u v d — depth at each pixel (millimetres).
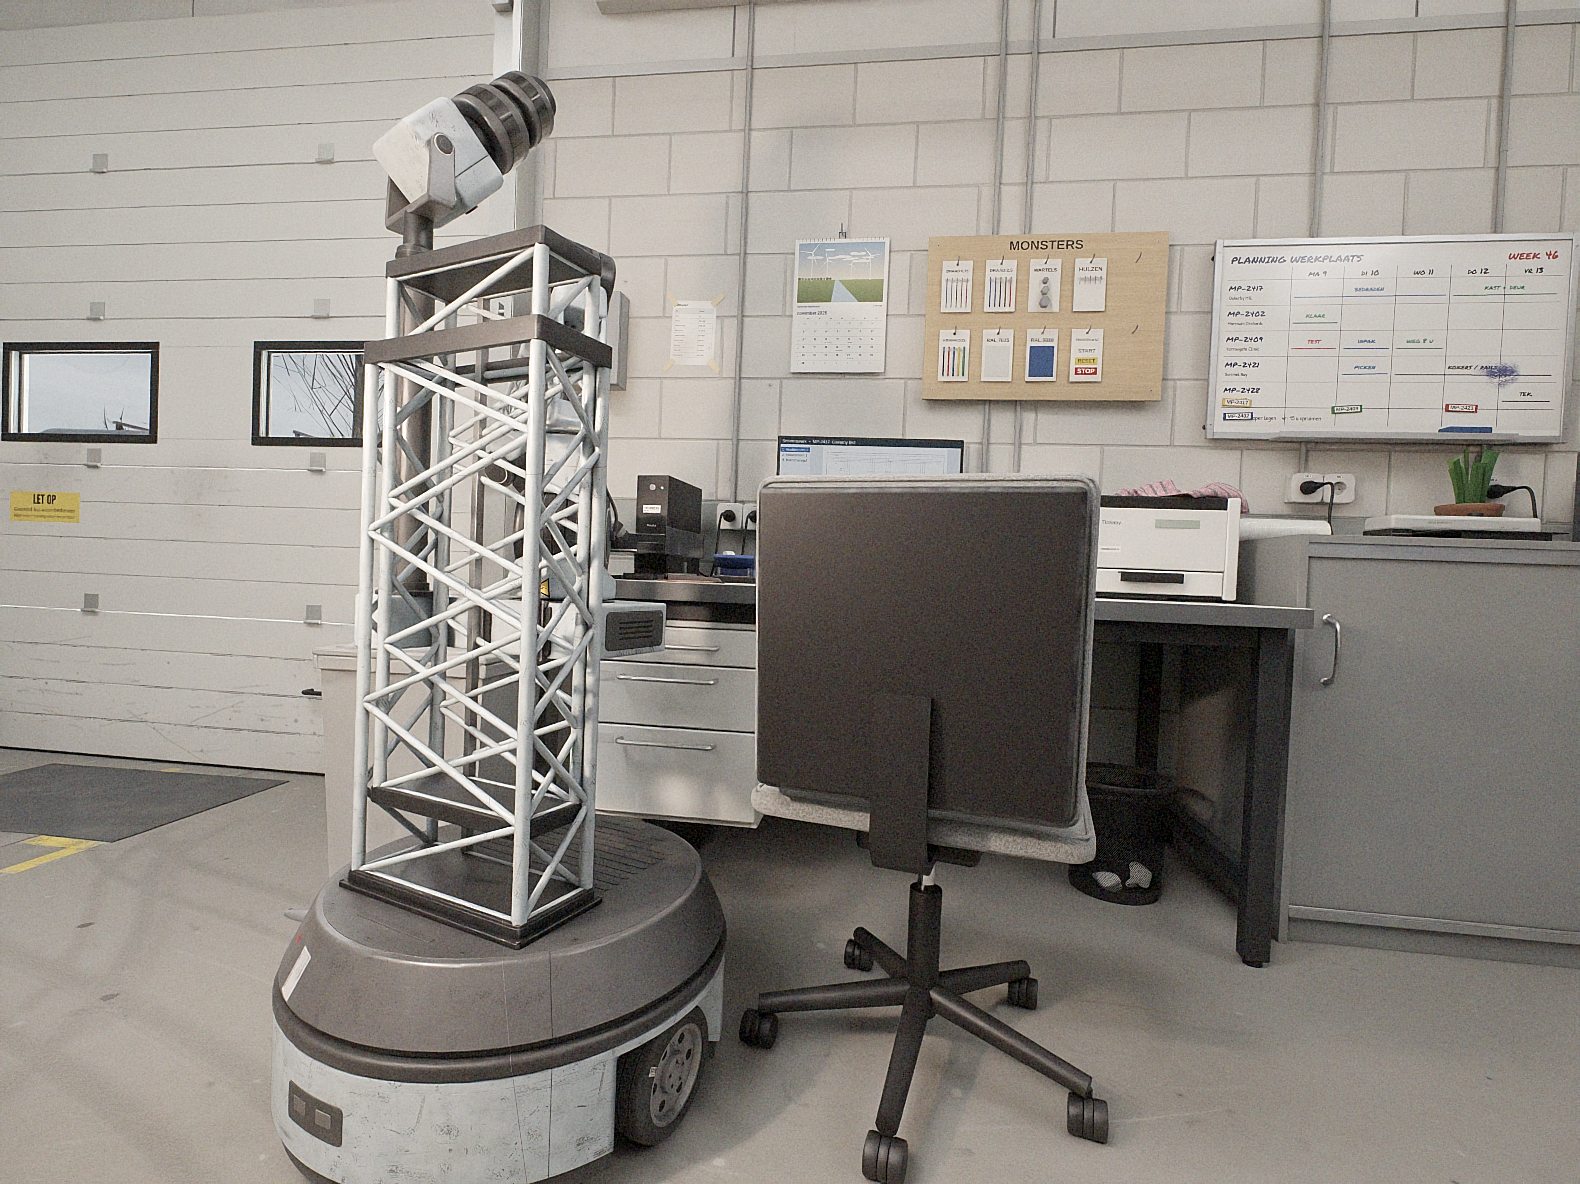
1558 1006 1372
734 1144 959
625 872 1090
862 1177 914
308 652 2501
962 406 2245
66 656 2635
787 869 1870
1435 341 2032
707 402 2355
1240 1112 1056
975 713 865
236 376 2523
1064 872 1925
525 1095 806
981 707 861
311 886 1663
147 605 2586
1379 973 1468
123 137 2569
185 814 2079
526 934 877
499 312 2354
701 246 2349
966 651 861
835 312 2281
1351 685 1560
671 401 2371
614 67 2375
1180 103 2145
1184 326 2154
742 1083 1075
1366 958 1527
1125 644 2190
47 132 2611
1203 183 2140
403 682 966
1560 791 1509
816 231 2298
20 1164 883
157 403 2564
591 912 959
